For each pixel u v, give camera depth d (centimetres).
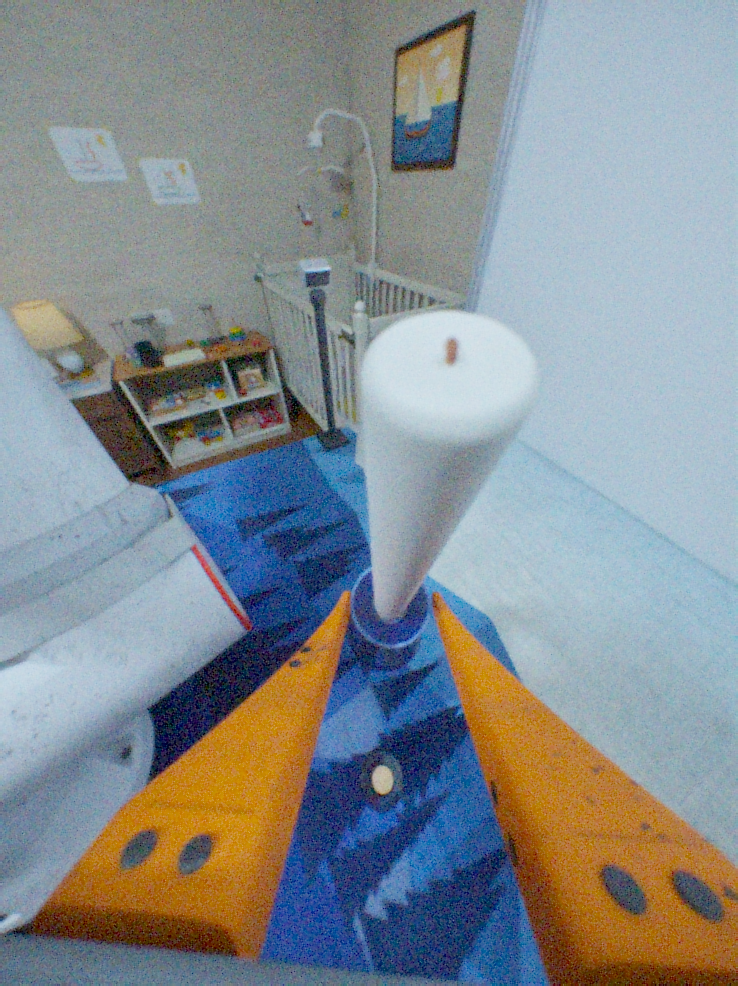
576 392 54.3
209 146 140.6
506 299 60.1
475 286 63.2
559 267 49.9
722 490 41.6
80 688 16.6
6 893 19.7
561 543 49.0
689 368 40.4
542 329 55.8
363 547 48.8
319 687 8.3
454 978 22.3
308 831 27.5
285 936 23.7
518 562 46.6
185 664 20.1
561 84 42.1
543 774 5.5
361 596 15.1
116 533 17.1
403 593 8.0
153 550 18.5
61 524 16.0
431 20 108.3
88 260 143.4
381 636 14.2
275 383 198.7
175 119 131.2
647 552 47.6
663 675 35.8
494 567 46.0
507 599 42.5
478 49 99.3
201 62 125.8
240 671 36.6
